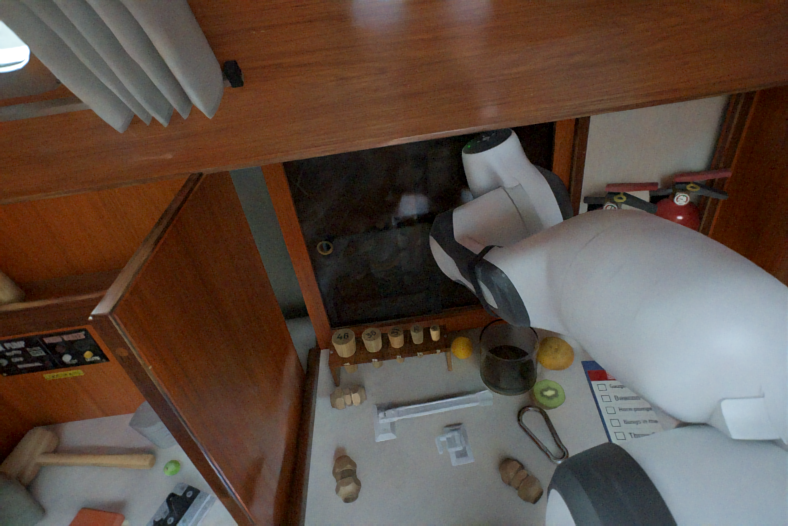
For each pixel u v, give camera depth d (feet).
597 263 0.939
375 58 1.449
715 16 1.462
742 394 0.708
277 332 2.569
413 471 2.454
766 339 0.690
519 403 2.708
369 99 1.615
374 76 1.518
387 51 1.429
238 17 1.256
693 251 0.811
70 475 2.789
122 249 2.346
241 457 1.844
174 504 2.397
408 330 3.016
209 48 1.269
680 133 2.593
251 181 3.900
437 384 2.904
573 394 2.706
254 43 1.340
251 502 1.876
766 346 0.690
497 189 1.835
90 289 2.284
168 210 1.612
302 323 3.642
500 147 1.853
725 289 0.719
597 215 1.108
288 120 1.662
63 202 2.174
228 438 1.752
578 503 0.694
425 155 2.861
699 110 2.521
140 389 1.341
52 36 1.023
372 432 2.683
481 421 2.645
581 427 2.528
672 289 0.761
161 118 1.239
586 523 0.667
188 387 1.511
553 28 1.424
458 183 2.974
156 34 0.997
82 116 1.518
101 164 1.755
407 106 1.673
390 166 3.380
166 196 2.189
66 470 2.821
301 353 3.374
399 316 3.240
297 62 1.424
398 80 1.548
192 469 2.709
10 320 2.087
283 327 2.699
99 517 2.442
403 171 3.281
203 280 1.739
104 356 2.762
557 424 2.563
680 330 0.726
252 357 2.130
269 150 1.807
